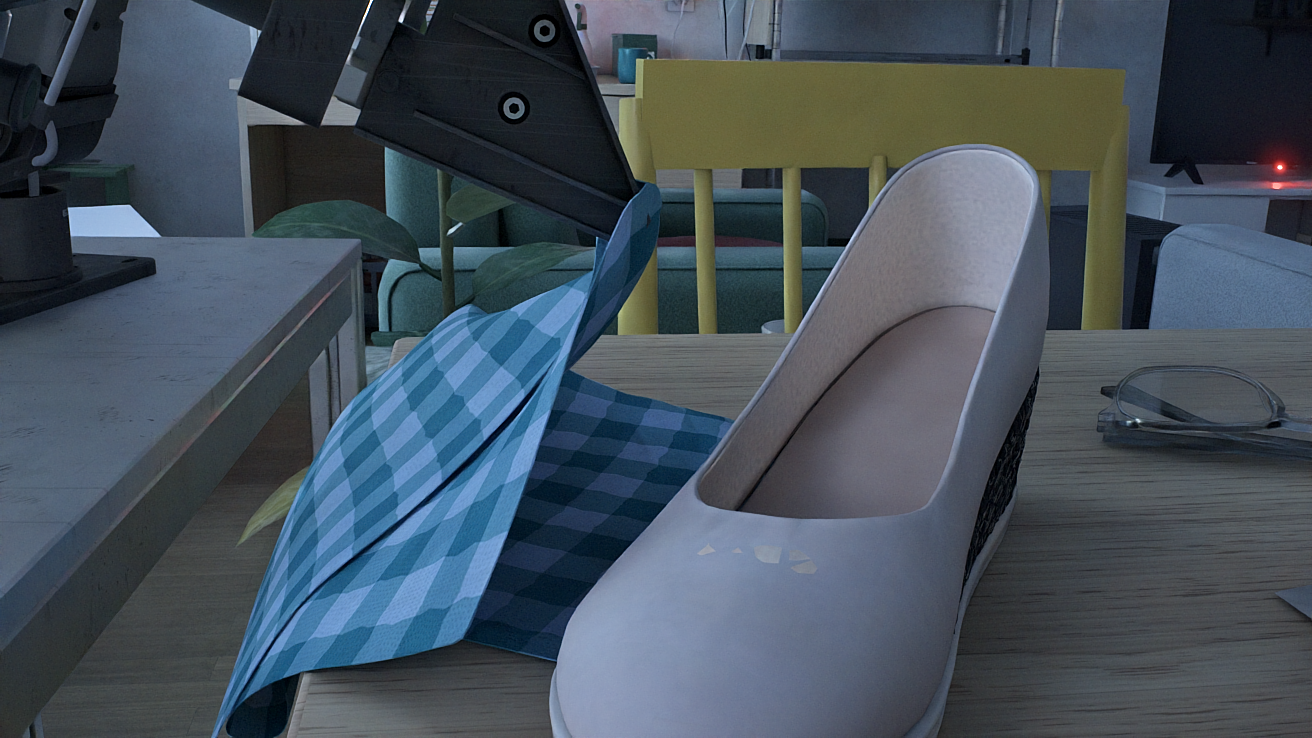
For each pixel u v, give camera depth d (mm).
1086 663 298
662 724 203
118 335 667
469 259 1625
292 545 395
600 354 572
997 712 276
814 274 1672
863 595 234
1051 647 306
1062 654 302
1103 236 927
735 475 325
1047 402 512
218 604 1926
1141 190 3993
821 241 2337
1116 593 336
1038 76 901
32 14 669
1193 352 599
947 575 258
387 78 301
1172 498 407
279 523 2243
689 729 202
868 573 238
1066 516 390
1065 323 2678
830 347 365
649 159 856
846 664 218
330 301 870
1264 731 270
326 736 261
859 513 319
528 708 274
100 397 557
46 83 681
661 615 225
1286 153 4055
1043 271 354
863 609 231
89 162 3743
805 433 347
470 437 340
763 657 213
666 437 446
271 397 703
